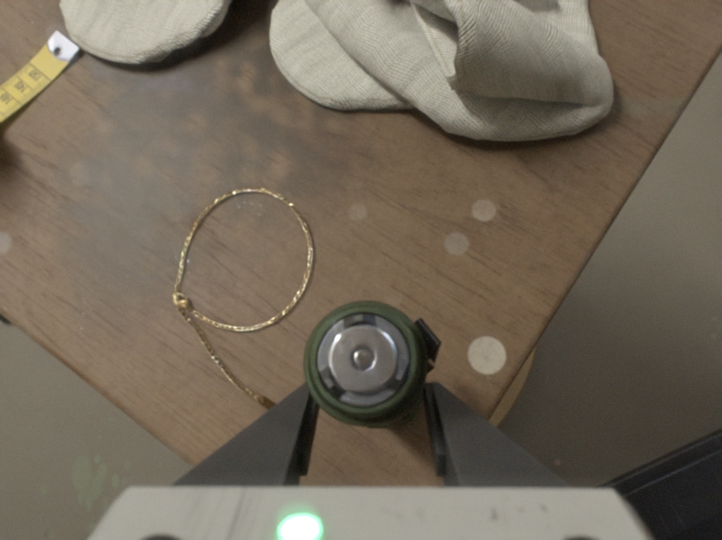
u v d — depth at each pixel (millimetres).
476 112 255
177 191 278
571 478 825
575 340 877
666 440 829
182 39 288
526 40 225
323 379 110
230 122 286
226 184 276
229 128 285
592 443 835
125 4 296
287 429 117
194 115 288
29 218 280
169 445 246
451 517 62
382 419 112
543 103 262
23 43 308
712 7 283
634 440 832
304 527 60
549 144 270
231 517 62
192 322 259
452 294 254
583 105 260
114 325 262
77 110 294
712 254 897
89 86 298
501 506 64
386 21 260
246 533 60
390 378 109
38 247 275
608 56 280
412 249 261
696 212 917
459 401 132
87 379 256
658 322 875
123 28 293
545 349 876
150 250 270
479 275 255
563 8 280
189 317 258
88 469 879
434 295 254
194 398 250
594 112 260
